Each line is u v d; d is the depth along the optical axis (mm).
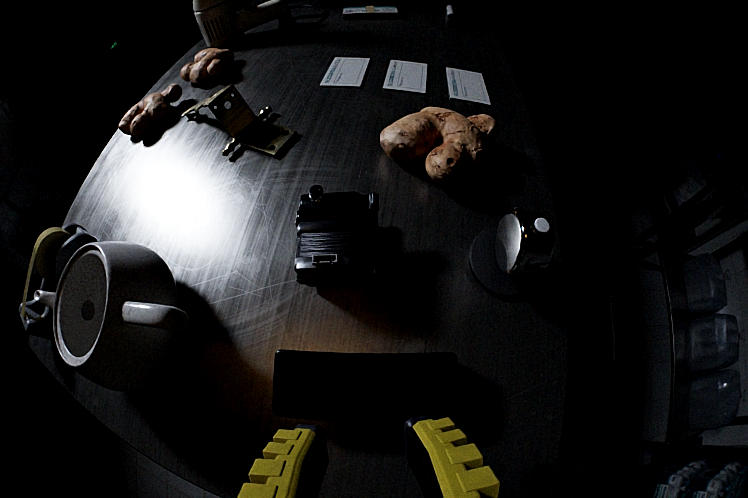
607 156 1361
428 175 249
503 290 199
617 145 1422
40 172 621
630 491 507
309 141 268
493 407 170
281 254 218
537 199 240
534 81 1657
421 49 355
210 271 212
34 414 622
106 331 112
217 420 165
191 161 265
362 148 263
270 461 71
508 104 301
